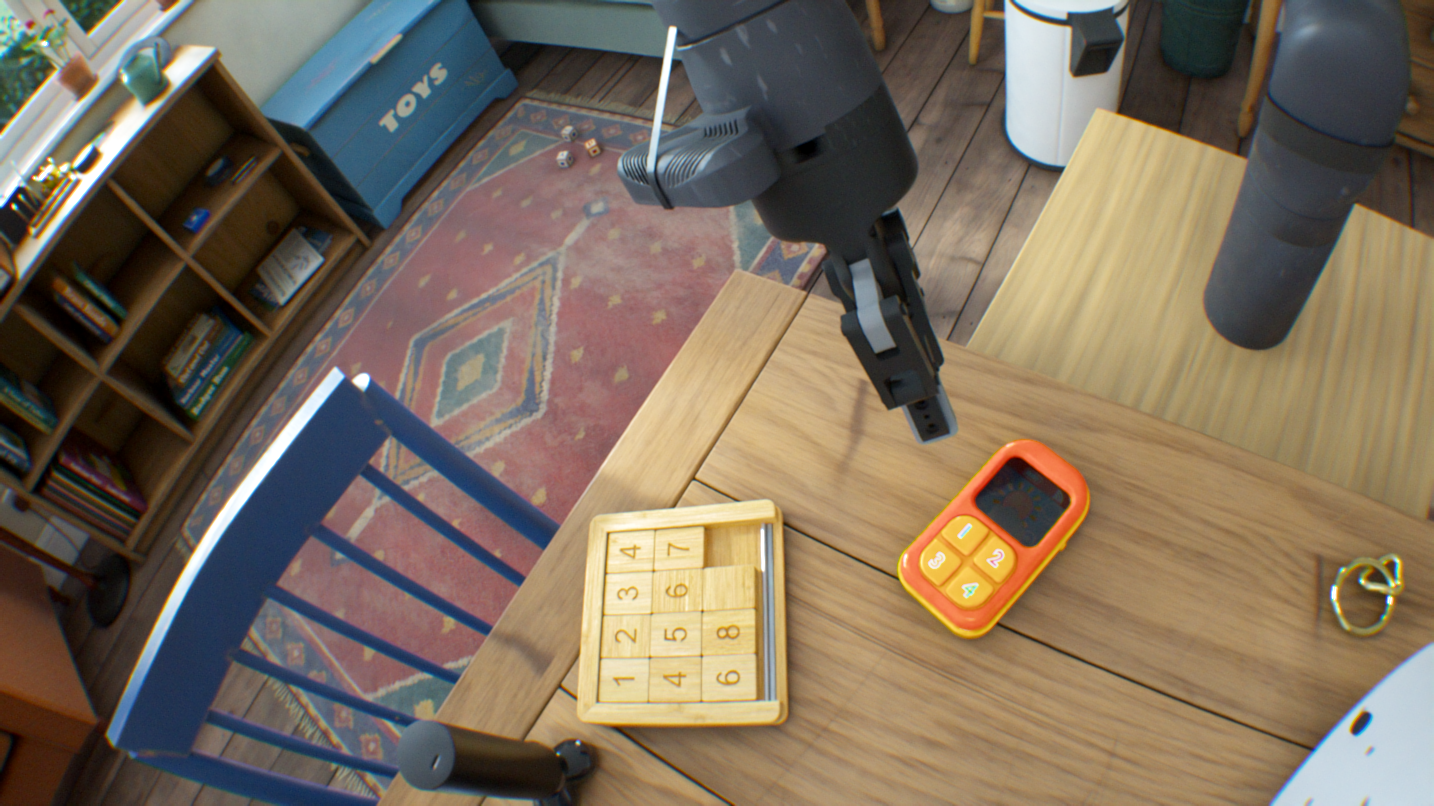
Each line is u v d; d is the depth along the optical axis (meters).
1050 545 0.425
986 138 1.679
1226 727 0.349
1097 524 0.447
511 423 1.571
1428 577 0.343
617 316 1.658
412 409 1.672
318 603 1.435
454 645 1.308
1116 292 0.627
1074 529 0.436
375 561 0.597
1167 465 0.453
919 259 1.536
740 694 0.432
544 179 2.011
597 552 0.511
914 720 0.412
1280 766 0.322
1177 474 0.447
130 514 1.618
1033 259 0.671
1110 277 0.637
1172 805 0.335
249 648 1.417
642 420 0.588
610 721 0.439
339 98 1.849
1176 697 0.372
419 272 1.945
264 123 1.674
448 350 1.745
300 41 2.034
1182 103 1.585
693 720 0.428
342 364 1.832
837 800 0.396
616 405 1.525
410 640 1.335
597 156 2.003
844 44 0.274
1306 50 0.340
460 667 1.279
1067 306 0.634
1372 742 0.253
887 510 0.495
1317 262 0.456
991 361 0.535
